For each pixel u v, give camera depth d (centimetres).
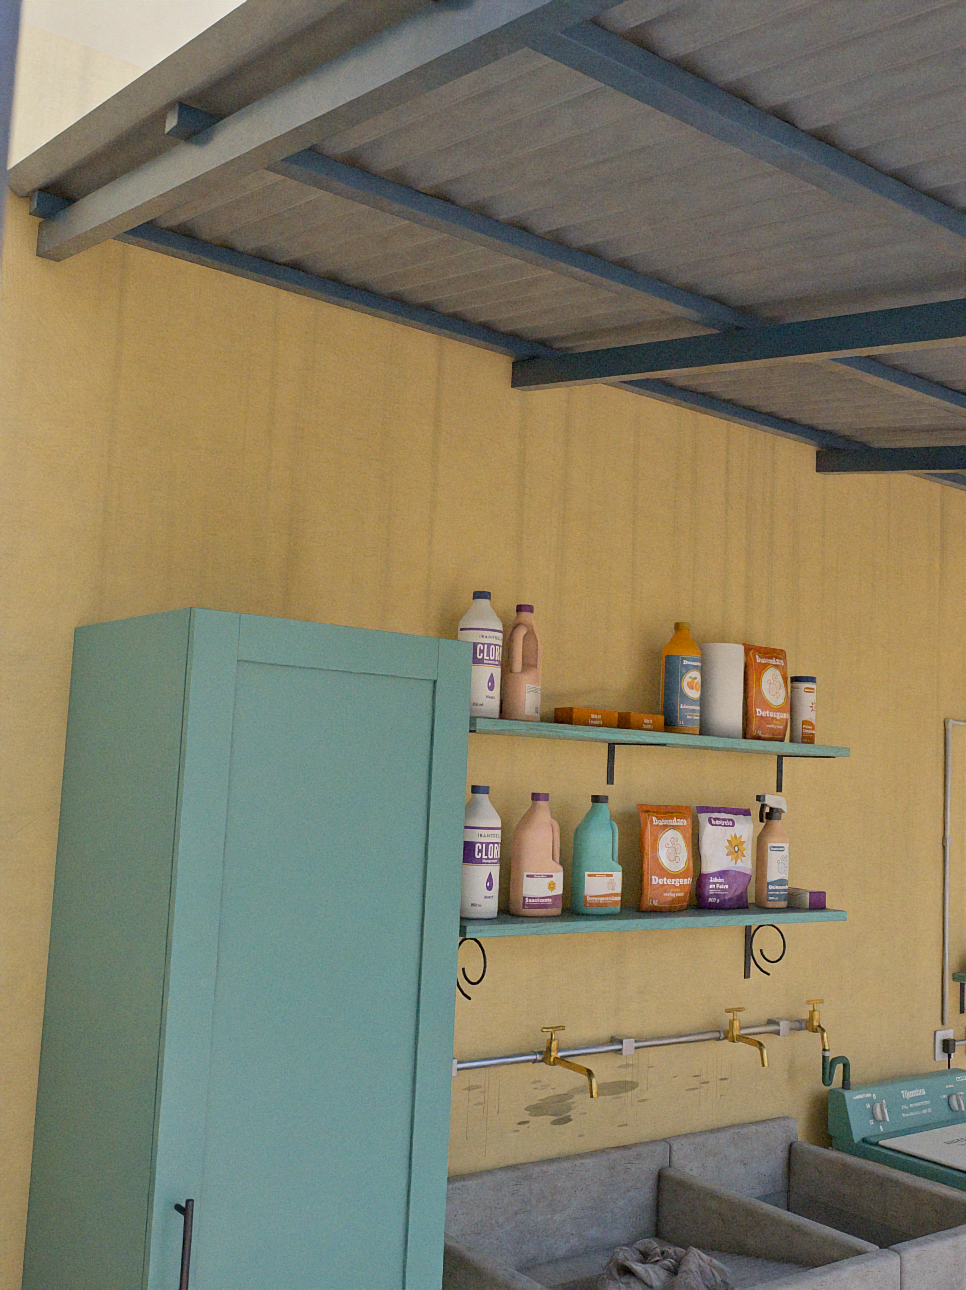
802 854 336.5
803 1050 332.6
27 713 218.0
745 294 224.7
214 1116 181.9
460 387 277.1
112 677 206.6
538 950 281.8
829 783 344.6
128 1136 183.7
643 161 169.4
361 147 180.7
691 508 318.2
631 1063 296.4
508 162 178.4
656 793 305.8
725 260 207.8
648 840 287.8
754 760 327.2
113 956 194.8
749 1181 308.5
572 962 287.4
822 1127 335.5
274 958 188.9
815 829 340.1
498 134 168.4
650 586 308.3
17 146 222.1
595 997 290.9
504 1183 264.8
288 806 191.6
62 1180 202.3
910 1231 288.4
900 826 362.4
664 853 289.1
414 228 213.5
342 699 198.1
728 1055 315.8
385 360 265.8
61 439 224.1
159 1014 179.4
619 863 297.5
